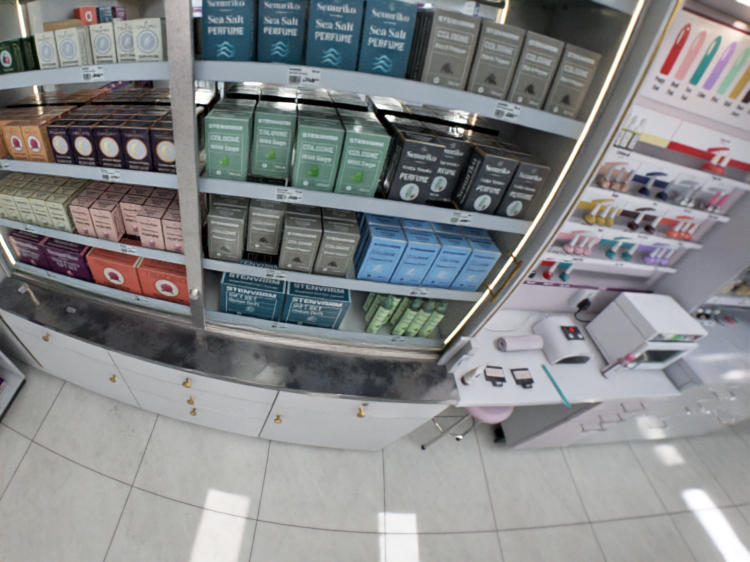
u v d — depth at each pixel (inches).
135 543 34.02
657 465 24.78
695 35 11.16
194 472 45.04
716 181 14.35
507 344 30.37
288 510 38.57
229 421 44.43
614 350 24.30
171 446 49.17
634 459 27.54
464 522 30.82
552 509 27.33
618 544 18.95
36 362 57.50
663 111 15.67
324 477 42.81
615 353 24.02
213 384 35.86
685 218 19.15
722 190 15.45
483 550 26.27
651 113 16.36
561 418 28.42
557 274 30.82
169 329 38.52
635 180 20.31
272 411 37.69
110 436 50.10
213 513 38.81
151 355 35.22
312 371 32.84
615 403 22.29
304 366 33.49
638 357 23.26
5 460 42.80
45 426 50.16
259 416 39.99
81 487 41.13
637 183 20.38
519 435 35.44
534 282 30.38
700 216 16.77
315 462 45.39
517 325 34.23
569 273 30.05
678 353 18.98
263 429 43.74
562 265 29.76
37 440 47.43
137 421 53.16
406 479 39.75
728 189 15.02
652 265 22.42
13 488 38.70
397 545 30.70
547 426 30.42
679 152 16.50
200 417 46.45
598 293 29.96
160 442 49.76
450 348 29.32
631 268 25.80
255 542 34.44
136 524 36.72
